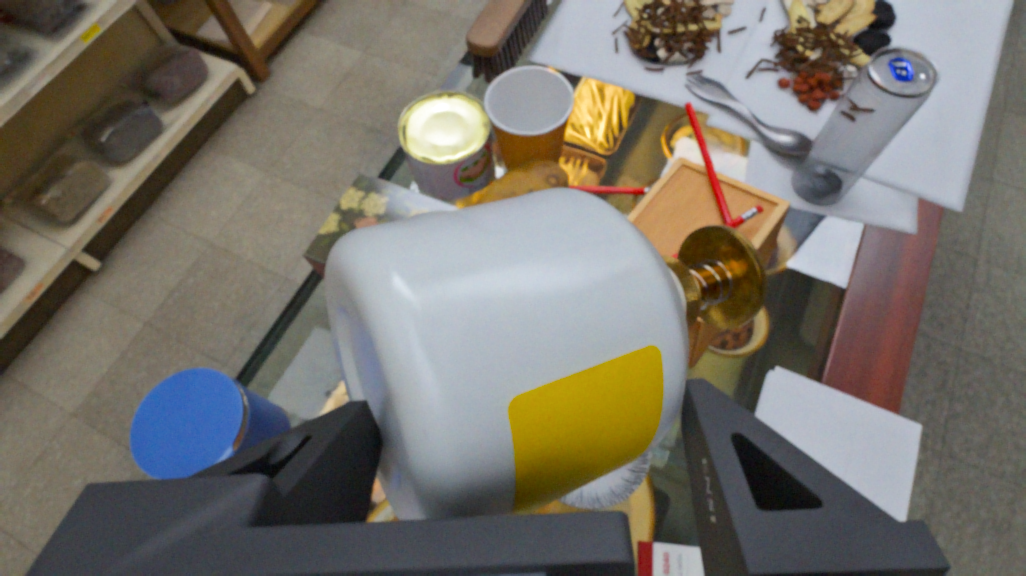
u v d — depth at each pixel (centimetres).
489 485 10.6
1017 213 162.8
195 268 170.0
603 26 70.9
